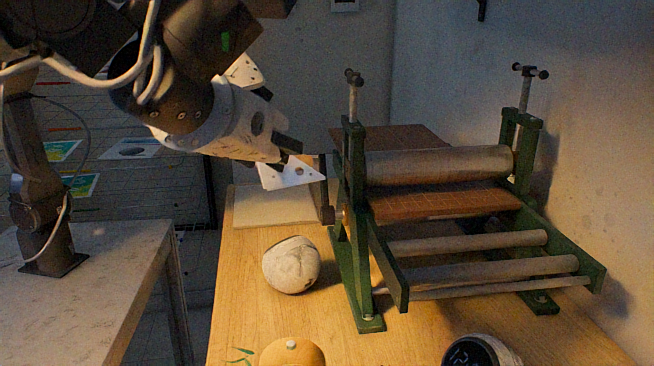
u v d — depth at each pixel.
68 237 0.881
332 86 1.781
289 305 0.800
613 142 0.696
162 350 1.841
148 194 1.841
